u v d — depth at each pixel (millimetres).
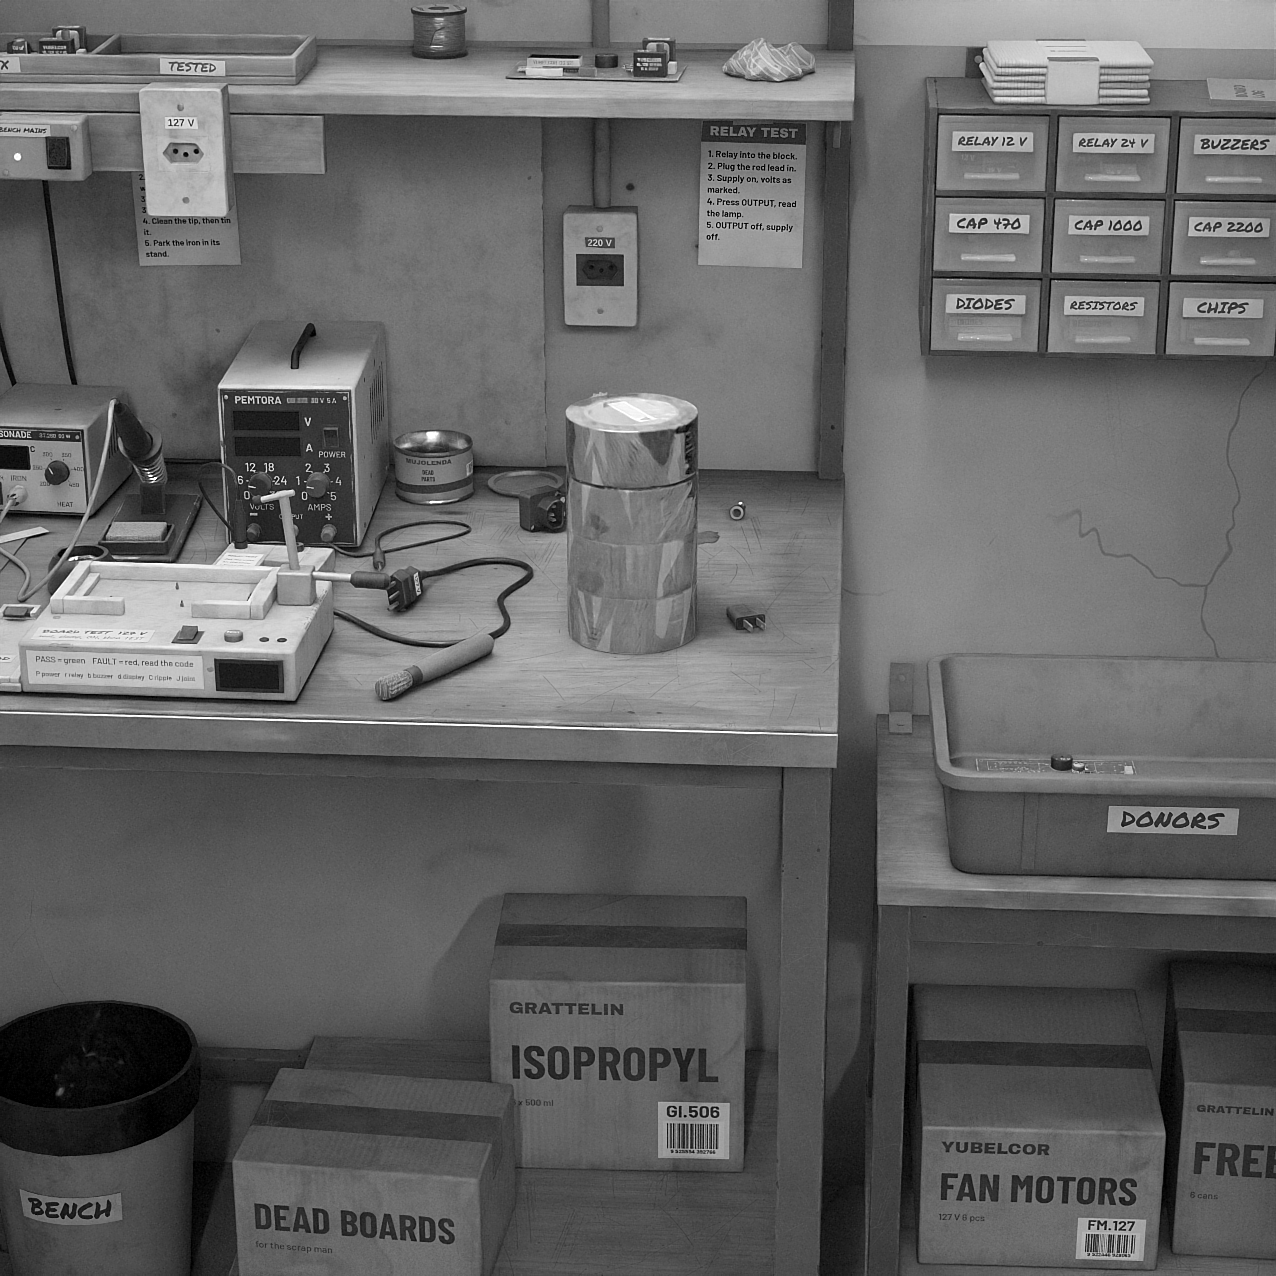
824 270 2892
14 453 2838
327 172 2911
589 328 2963
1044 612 3040
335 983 3264
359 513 2759
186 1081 3000
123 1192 2984
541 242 2921
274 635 2430
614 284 2901
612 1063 2943
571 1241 2869
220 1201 3284
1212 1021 2977
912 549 3025
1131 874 2717
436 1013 3269
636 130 2885
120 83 2652
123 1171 2973
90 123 2636
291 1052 3258
